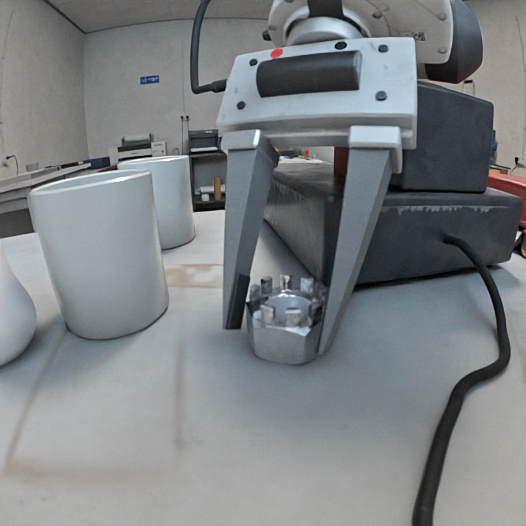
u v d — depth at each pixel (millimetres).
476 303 211
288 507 89
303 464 106
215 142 3869
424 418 121
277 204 318
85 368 152
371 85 141
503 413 115
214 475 101
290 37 165
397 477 96
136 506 85
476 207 221
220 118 179
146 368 156
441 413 122
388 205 201
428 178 206
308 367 159
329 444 114
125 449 108
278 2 154
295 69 148
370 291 234
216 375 154
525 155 1995
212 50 3428
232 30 3360
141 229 174
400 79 135
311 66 144
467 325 185
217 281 254
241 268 175
